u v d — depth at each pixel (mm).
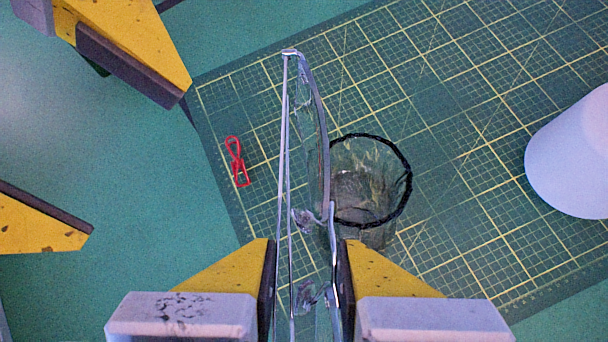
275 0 599
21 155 545
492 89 491
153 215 485
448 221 435
